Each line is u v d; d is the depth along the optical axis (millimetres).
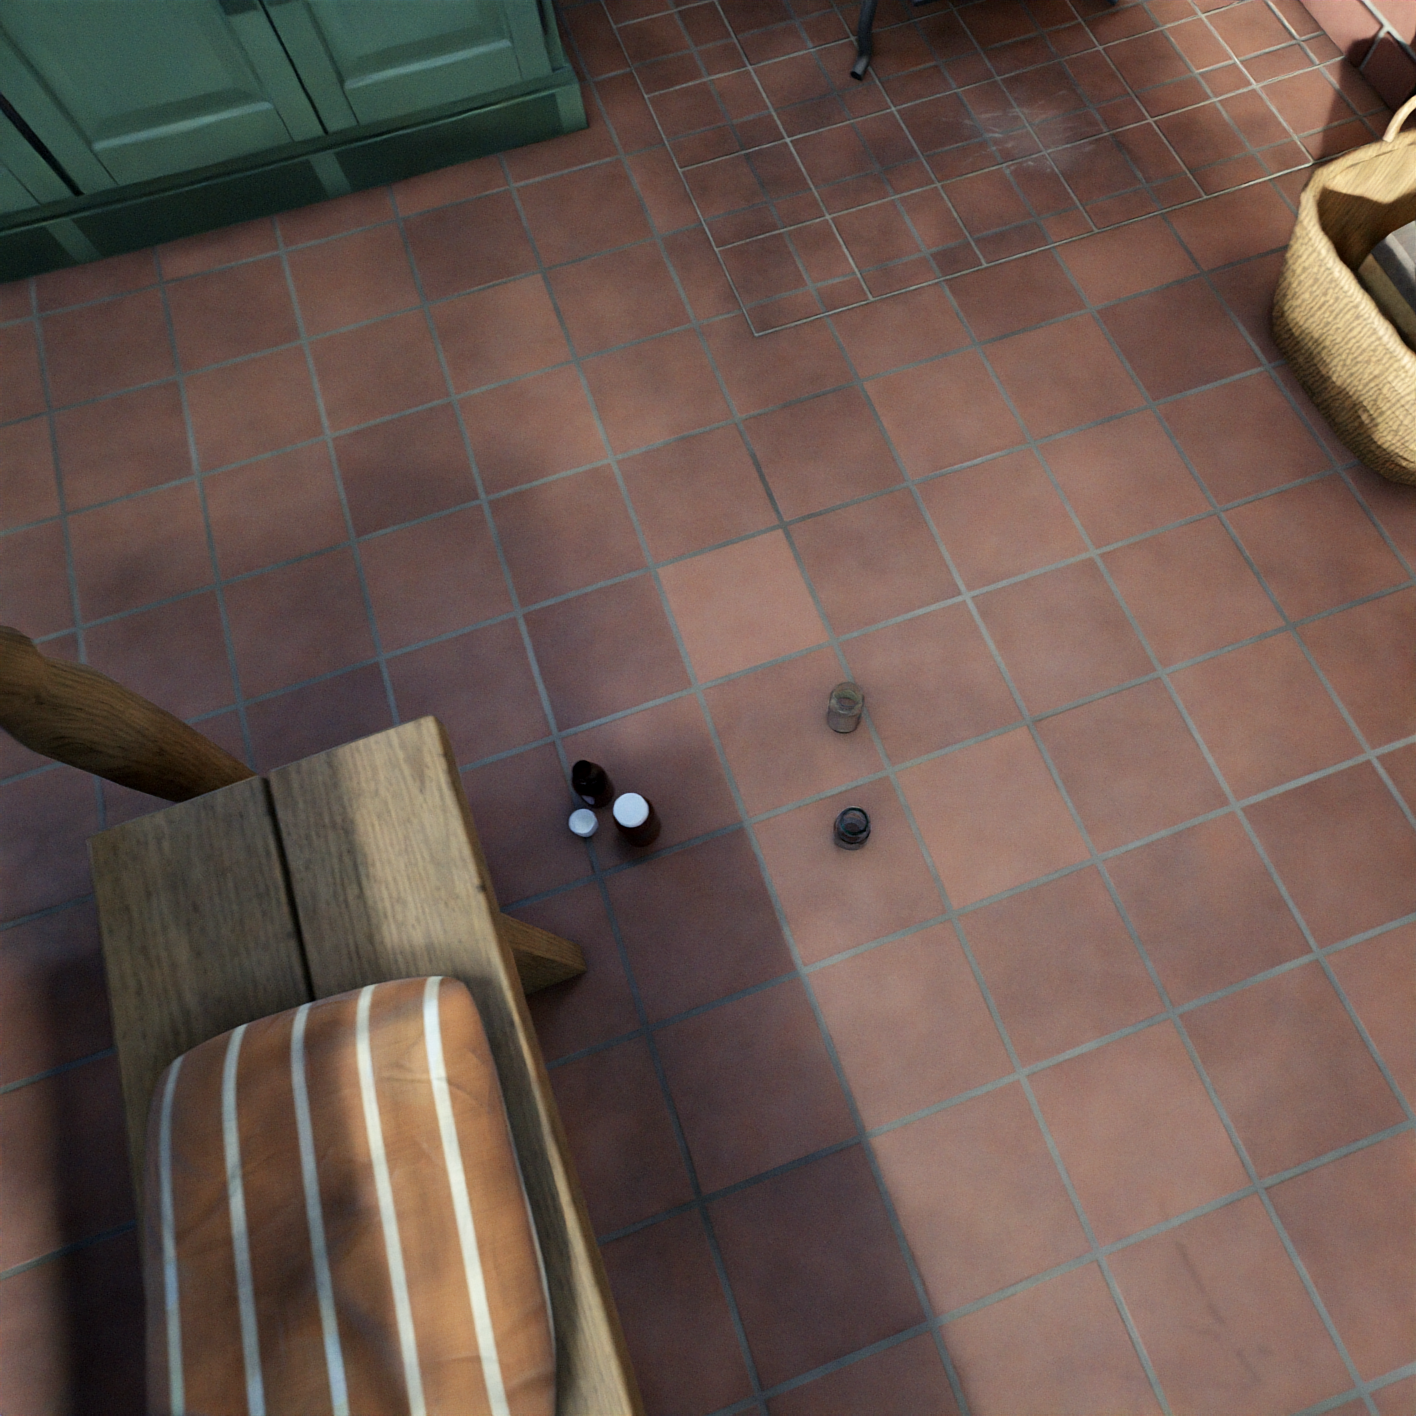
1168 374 1396
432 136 1523
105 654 1280
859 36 1555
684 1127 1057
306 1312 559
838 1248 1012
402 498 1354
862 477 1347
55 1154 1065
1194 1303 987
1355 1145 1034
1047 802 1176
